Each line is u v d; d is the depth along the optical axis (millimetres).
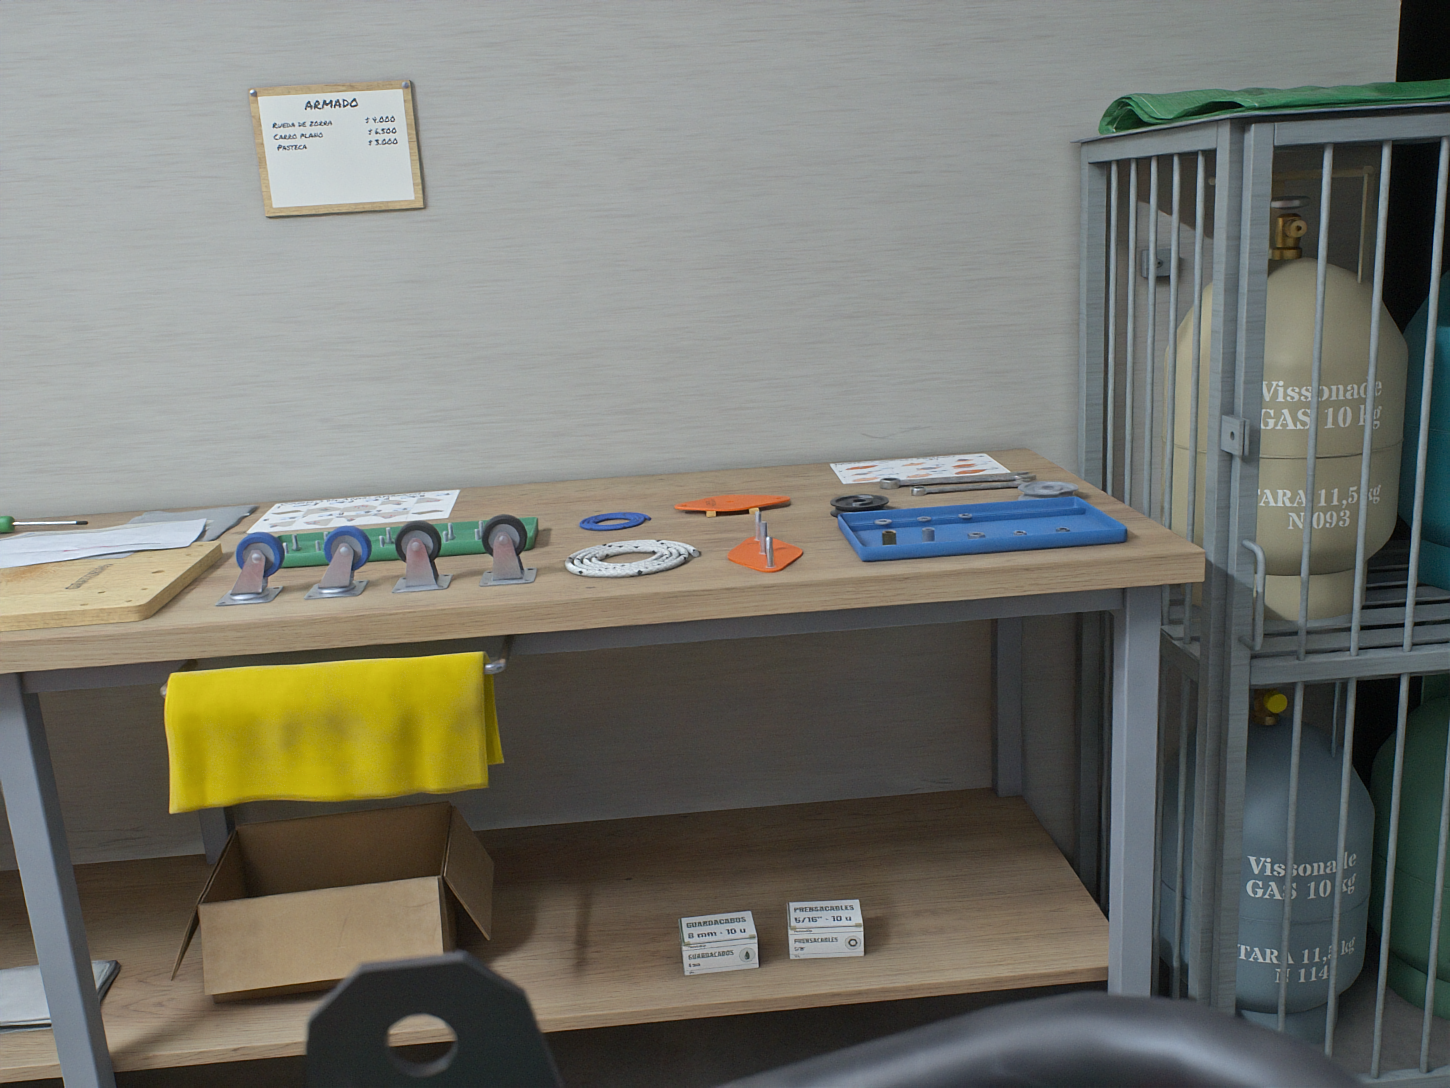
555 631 1422
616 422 1971
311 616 1354
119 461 1933
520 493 1907
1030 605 1453
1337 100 1446
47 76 1800
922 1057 386
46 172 1829
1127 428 1833
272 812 2083
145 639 1343
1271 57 1908
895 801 2090
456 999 389
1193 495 1639
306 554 1551
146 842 2081
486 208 1882
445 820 1861
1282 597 1734
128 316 1884
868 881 1849
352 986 384
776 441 1995
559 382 1950
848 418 1994
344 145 1842
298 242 1876
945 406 2000
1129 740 1493
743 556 1476
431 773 1331
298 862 1845
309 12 1803
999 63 1884
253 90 1814
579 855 1975
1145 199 1945
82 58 1797
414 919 1634
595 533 1638
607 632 1426
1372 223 1978
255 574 1421
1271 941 1826
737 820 2057
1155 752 1498
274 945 1613
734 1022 2043
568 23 1830
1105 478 2046
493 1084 397
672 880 1884
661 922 1774
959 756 2144
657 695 2081
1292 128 1419
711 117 1874
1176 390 1760
